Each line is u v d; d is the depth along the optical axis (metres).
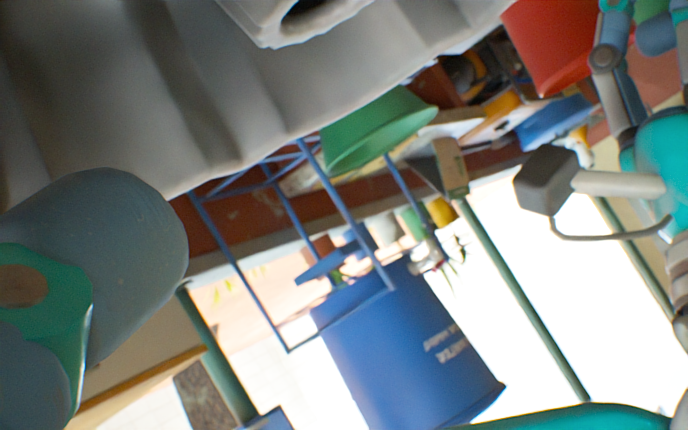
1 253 0.091
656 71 6.029
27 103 0.322
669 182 0.407
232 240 2.818
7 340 0.082
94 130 0.345
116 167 0.346
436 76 3.811
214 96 0.372
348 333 2.589
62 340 0.086
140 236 0.099
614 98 0.452
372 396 2.580
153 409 13.929
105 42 0.353
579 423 0.406
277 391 16.295
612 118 0.452
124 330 0.097
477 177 4.551
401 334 2.556
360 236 2.487
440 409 2.518
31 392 0.080
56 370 0.084
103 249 0.095
